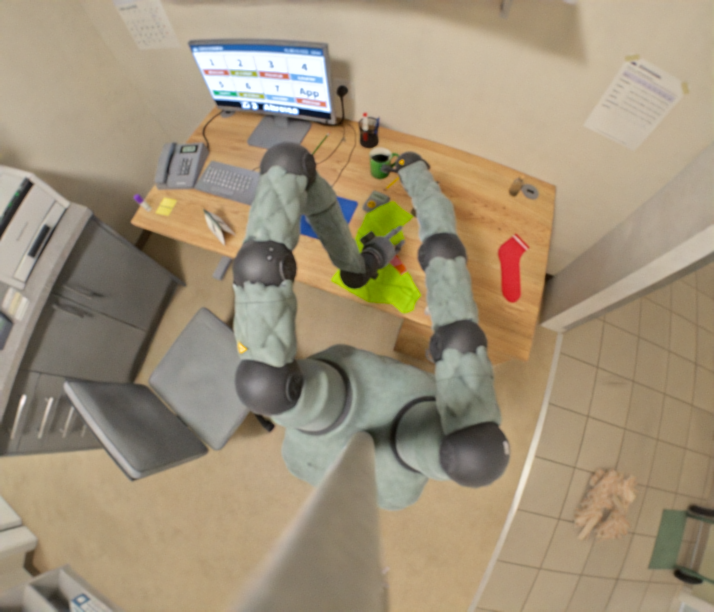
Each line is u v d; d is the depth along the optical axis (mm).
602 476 1476
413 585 1369
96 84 1102
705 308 1765
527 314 995
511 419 1604
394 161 1163
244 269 454
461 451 449
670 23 439
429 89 972
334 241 684
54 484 1462
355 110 1178
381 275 1013
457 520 1465
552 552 1389
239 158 1182
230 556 1406
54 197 884
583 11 532
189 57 1076
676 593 1224
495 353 1072
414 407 629
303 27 861
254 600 68
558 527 1428
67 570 1270
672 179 824
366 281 813
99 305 1211
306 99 984
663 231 846
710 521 1175
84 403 779
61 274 967
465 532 1446
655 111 665
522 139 1016
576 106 798
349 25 819
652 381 1635
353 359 704
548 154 1024
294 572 83
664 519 1381
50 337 983
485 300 1009
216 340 1254
